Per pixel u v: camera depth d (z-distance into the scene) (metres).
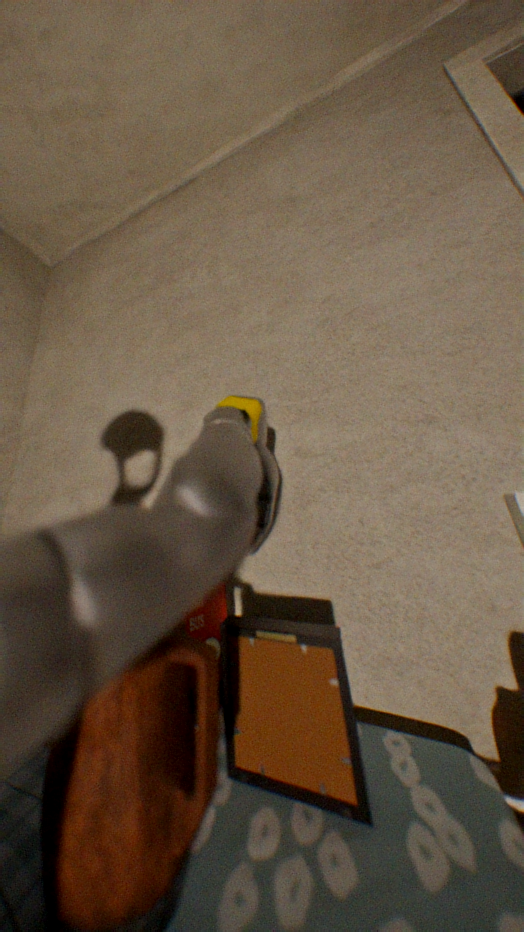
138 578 0.111
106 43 0.735
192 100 0.843
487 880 0.218
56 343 1.120
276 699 0.313
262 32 0.727
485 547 0.412
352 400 0.553
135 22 0.705
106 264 1.113
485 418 0.453
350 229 0.659
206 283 0.828
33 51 0.743
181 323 0.829
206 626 0.433
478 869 0.224
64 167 0.993
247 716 0.319
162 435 0.745
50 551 0.101
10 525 0.933
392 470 0.491
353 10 0.700
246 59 0.770
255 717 0.316
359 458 0.519
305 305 0.658
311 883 0.220
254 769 0.304
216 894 0.216
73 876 0.187
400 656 0.421
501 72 0.635
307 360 0.618
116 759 0.209
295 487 0.556
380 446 0.509
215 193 0.925
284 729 0.303
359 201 0.669
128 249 1.070
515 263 0.492
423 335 0.527
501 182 0.539
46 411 1.021
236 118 0.885
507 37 0.602
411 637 0.422
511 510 0.403
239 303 0.750
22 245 1.222
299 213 0.742
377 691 0.422
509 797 0.294
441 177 0.595
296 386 0.613
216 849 0.244
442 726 0.384
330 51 0.762
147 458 0.747
